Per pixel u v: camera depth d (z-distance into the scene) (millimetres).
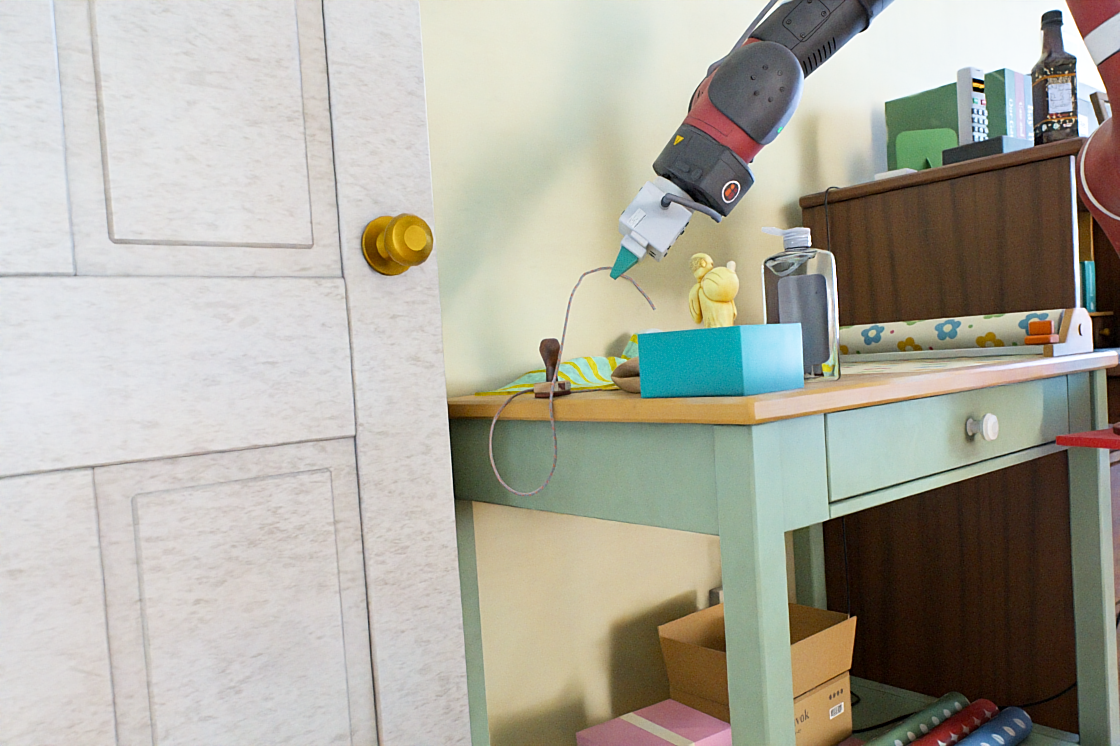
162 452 777
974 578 1497
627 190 1445
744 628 757
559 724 1342
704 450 789
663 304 1499
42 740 718
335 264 886
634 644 1448
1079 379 1219
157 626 776
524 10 1309
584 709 1375
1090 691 1276
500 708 1271
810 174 1781
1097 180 989
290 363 849
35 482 716
